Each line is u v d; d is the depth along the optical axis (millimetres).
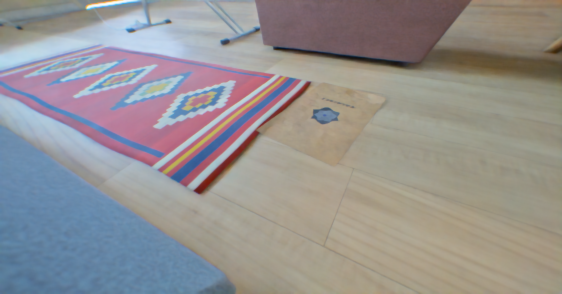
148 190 320
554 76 544
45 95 580
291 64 688
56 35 1175
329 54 745
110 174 348
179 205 297
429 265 226
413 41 534
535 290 206
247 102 502
